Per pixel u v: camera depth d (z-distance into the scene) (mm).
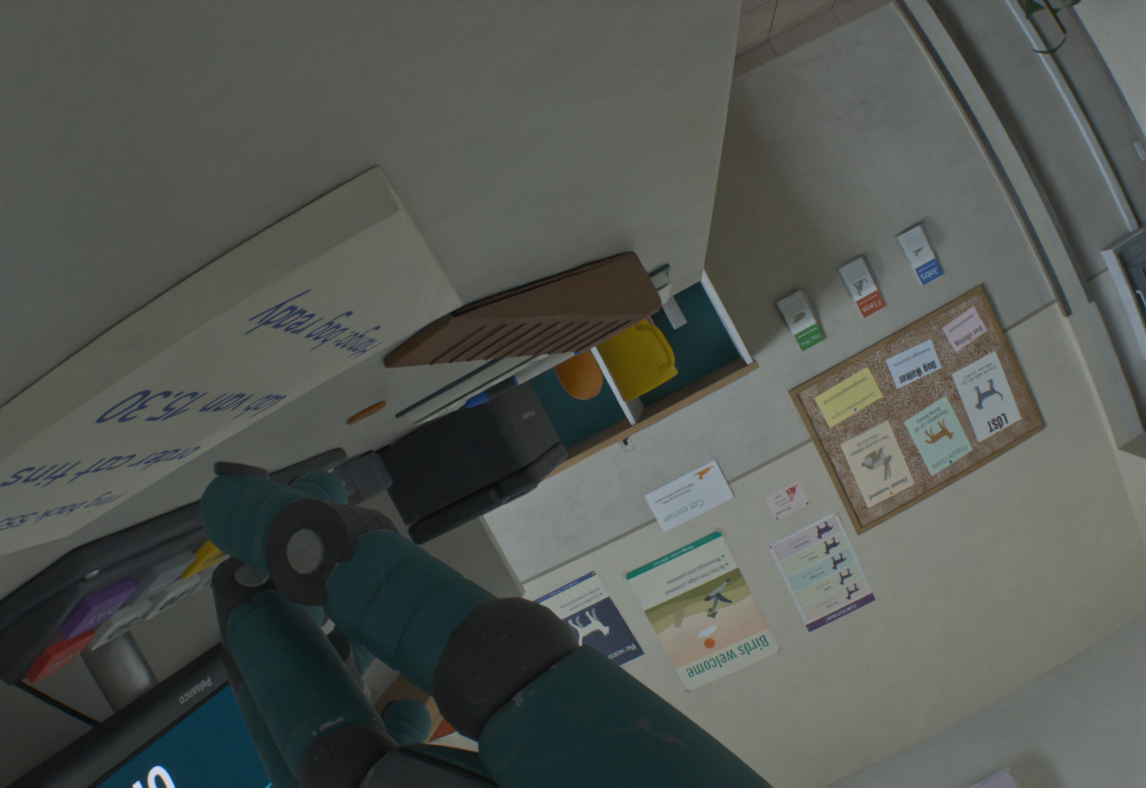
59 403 98
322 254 100
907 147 2651
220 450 262
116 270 83
